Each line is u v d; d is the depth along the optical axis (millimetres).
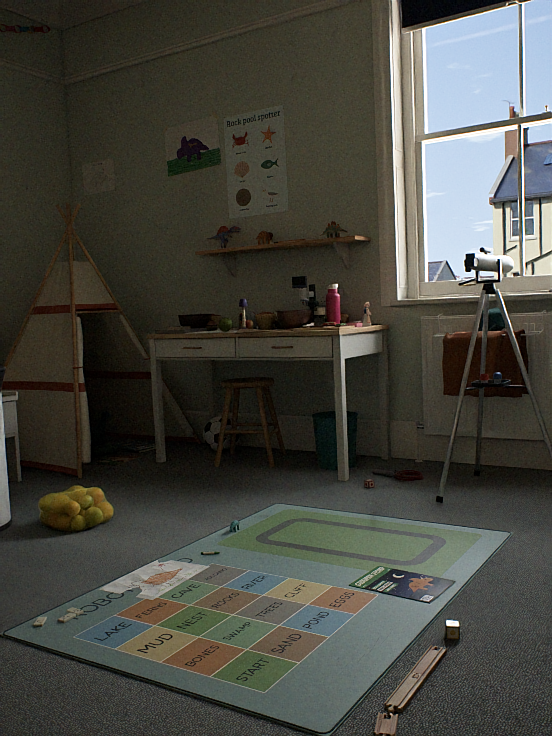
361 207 3935
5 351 4624
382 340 3855
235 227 4273
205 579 2279
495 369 3408
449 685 1601
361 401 4042
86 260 5072
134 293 4864
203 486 3496
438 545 2497
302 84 4056
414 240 3924
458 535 2593
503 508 2914
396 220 3840
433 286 3911
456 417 3048
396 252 3842
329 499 3162
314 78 4014
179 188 4581
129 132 4757
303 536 2659
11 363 4300
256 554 2488
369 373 4001
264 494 3296
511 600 2032
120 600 2144
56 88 4961
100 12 4770
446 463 3036
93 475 3845
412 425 3879
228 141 4351
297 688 1608
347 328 3554
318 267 4108
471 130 3729
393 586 2149
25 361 4261
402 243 3910
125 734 1471
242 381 3954
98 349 4643
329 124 3991
